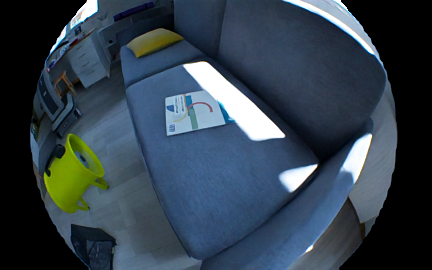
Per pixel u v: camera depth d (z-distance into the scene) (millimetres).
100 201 727
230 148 469
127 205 736
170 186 402
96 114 1161
